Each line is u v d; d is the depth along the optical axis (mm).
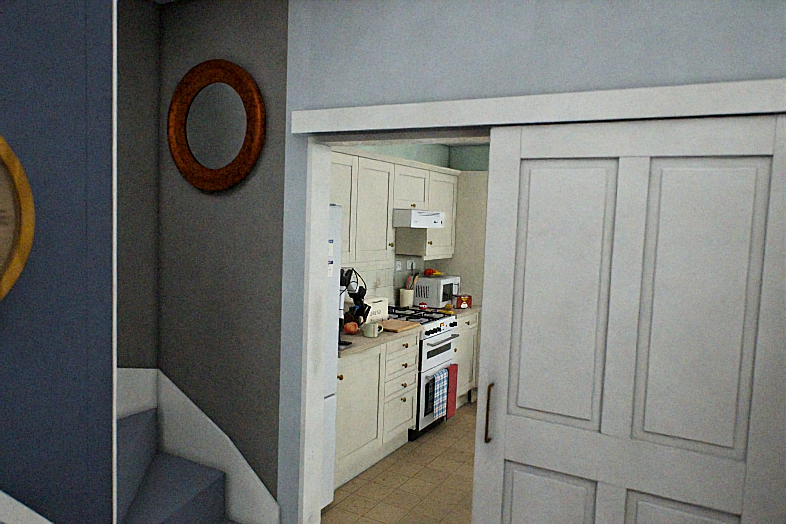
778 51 1691
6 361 1626
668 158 1797
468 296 5240
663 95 1771
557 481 2010
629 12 1877
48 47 1664
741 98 1674
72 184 1753
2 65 1563
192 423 2924
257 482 2732
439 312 4796
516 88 2066
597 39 1927
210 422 2865
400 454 4245
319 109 2478
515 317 2057
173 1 2863
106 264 1869
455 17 2163
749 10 1720
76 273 1784
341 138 2430
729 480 1752
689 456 1801
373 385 3870
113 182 1866
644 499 1881
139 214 2893
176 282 2954
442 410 4602
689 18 1796
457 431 4748
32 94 1635
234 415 2807
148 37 2866
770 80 1638
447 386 4780
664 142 1790
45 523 1741
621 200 1858
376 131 2349
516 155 2015
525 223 2023
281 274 2623
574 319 1953
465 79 2156
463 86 2161
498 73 2095
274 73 2584
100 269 1852
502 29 2079
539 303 2007
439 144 5800
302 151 2532
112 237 1881
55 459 1768
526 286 2026
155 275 3001
